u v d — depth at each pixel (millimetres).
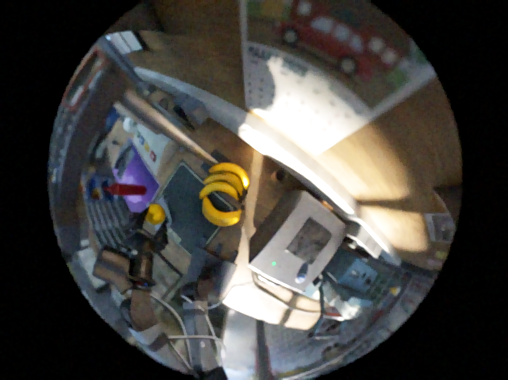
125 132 438
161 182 395
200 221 373
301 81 100
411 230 90
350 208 208
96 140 961
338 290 209
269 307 311
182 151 416
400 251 157
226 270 320
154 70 274
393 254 177
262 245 228
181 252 350
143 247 150
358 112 81
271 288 333
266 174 410
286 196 338
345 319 154
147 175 397
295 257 211
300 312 297
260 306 313
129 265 96
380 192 131
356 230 220
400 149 63
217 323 734
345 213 247
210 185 359
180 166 405
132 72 341
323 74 76
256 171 411
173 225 365
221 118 286
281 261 209
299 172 259
